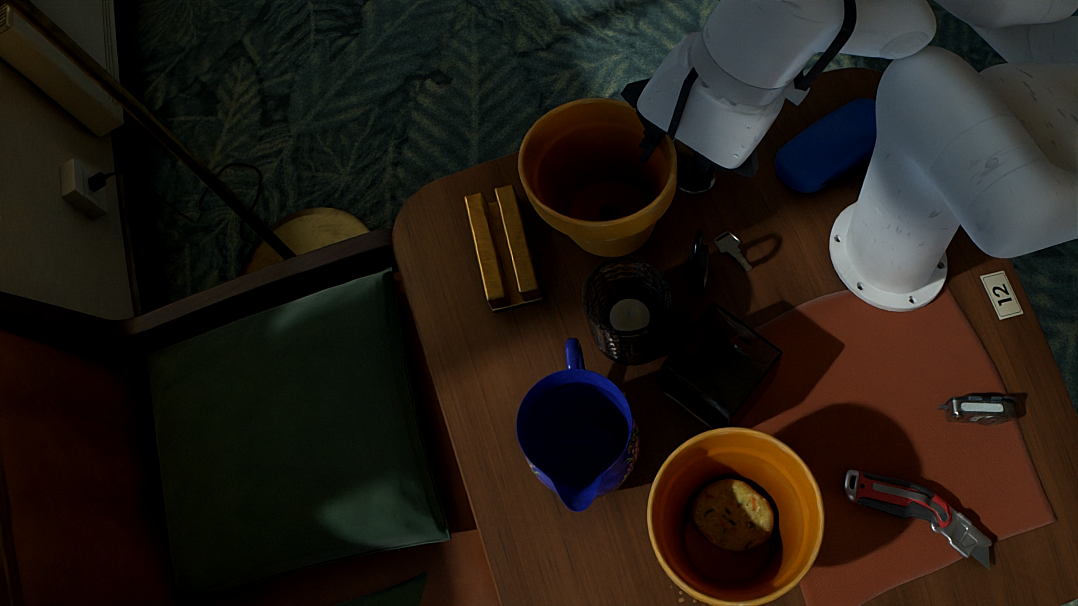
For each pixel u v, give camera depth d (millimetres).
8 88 1317
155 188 1851
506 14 1688
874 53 488
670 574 698
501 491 864
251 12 1842
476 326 880
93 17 1536
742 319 821
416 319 894
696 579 743
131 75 1868
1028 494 747
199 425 1129
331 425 1091
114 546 1081
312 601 1219
